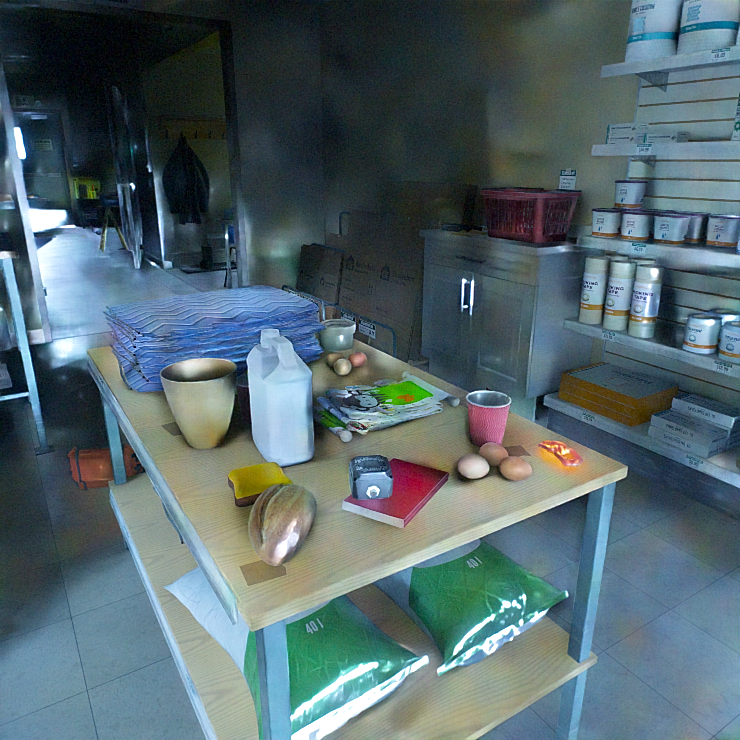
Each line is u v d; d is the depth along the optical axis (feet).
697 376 8.737
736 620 5.764
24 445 9.310
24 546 6.874
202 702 3.896
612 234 8.538
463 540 3.100
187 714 4.789
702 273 8.454
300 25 15.667
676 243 7.755
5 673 5.173
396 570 2.896
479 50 11.292
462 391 4.963
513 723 4.711
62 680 5.103
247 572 2.784
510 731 4.645
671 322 8.931
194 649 4.314
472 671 4.127
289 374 3.531
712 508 7.609
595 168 9.633
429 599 4.084
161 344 4.875
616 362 9.868
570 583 6.269
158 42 19.524
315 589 2.675
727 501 7.426
